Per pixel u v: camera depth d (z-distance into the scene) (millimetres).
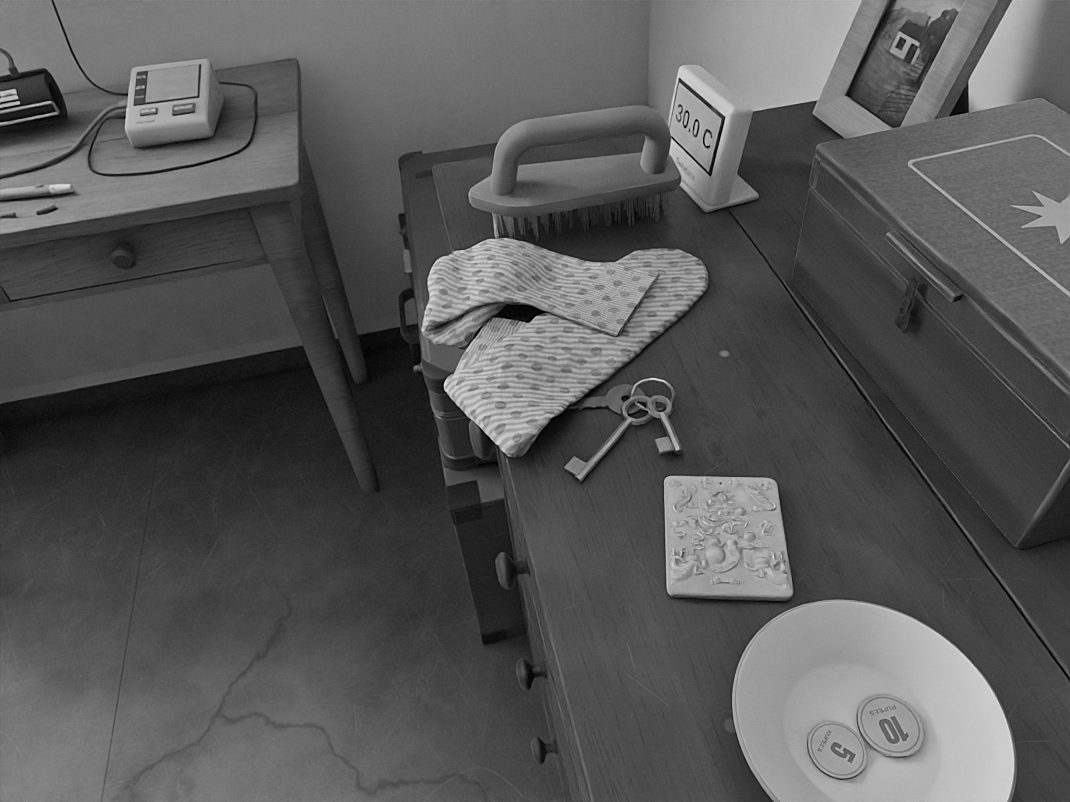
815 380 494
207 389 1932
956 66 583
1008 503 398
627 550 417
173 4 1367
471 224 641
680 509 426
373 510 1643
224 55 1441
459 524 1159
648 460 458
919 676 347
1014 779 305
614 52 1596
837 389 488
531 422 459
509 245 594
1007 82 691
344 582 1526
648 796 332
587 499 442
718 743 345
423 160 1451
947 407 427
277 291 1806
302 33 1444
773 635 355
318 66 1490
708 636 380
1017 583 389
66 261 1166
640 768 340
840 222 484
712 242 603
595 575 408
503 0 1481
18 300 1193
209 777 1286
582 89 1635
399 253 1808
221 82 1376
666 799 331
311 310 1314
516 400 478
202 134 1222
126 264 1155
